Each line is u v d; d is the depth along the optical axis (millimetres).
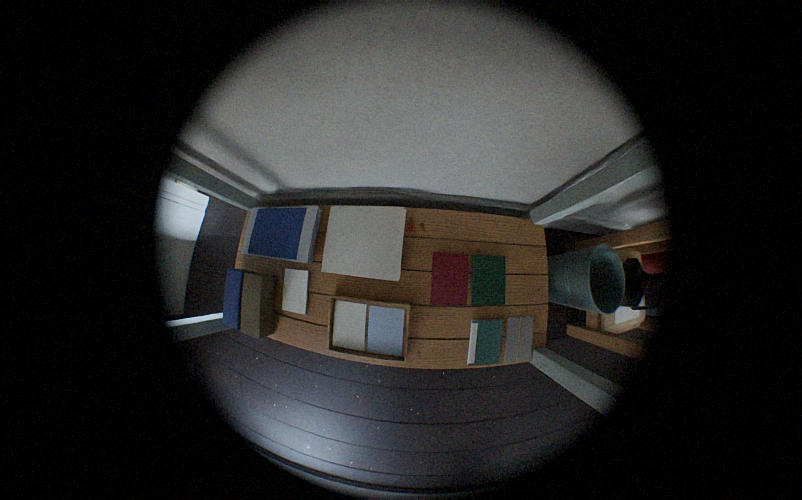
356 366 561
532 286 435
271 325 397
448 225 478
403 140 303
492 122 232
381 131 279
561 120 186
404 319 417
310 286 441
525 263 451
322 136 282
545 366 325
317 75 156
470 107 211
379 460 442
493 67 141
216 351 536
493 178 403
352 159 366
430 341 408
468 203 535
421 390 538
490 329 403
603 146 198
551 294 482
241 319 350
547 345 562
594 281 429
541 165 311
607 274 379
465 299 421
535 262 451
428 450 460
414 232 474
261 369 536
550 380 521
